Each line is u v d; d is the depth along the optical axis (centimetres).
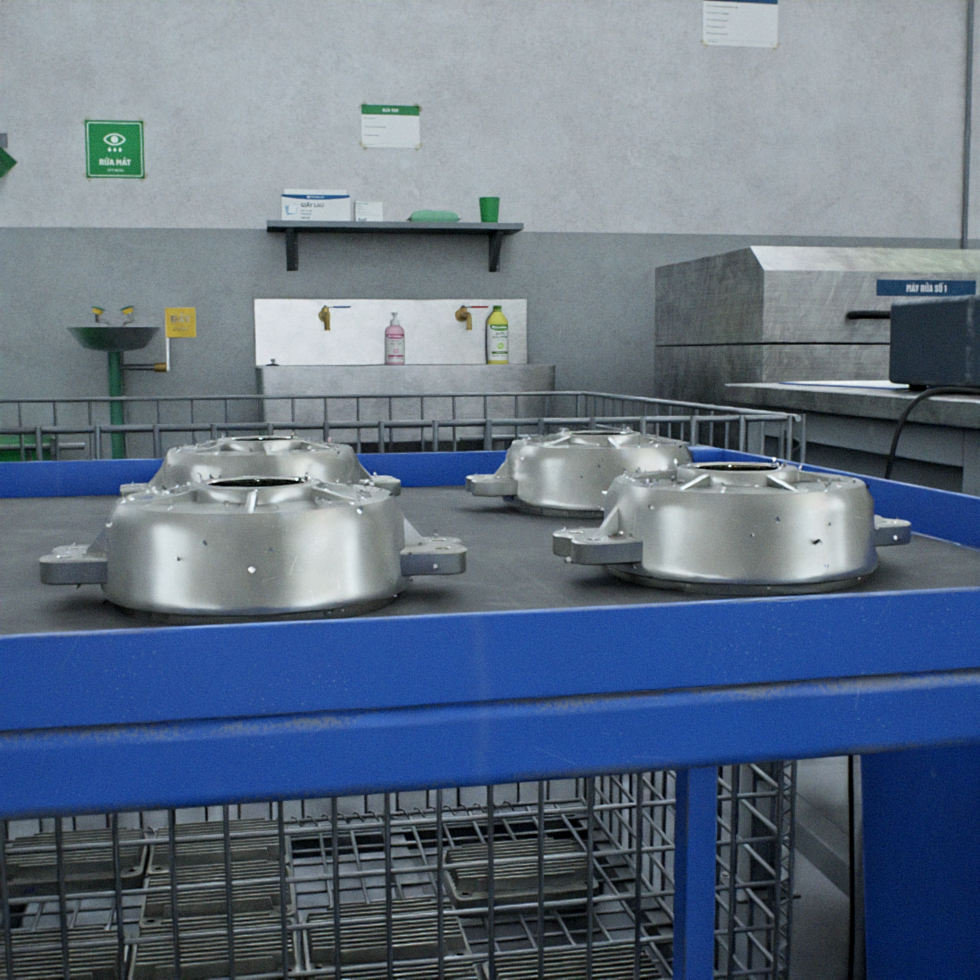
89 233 430.7
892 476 165.3
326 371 401.0
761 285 330.0
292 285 445.0
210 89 432.3
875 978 123.9
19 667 34.1
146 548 46.7
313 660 35.8
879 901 121.9
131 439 441.1
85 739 34.8
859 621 39.4
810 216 476.2
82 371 435.5
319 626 35.7
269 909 160.8
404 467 96.1
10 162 423.1
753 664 38.8
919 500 70.5
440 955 121.3
